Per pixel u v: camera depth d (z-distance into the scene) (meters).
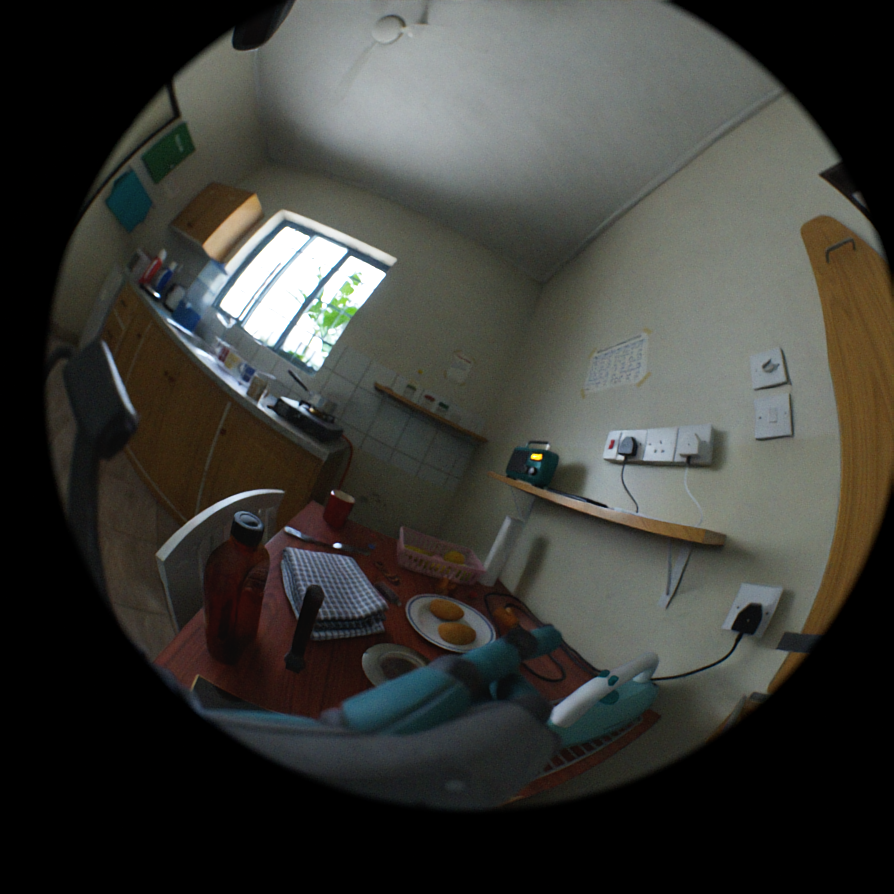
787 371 0.205
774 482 0.175
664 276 0.683
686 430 0.400
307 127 1.021
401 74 0.635
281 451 0.774
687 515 0.323
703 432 0.356
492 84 0.673
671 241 0.684
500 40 0.355
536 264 2.002
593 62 0.347
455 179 1.466
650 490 0.444
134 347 0.423
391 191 1.724
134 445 0.368
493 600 0.514
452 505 1.481
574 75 0.474
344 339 1.474
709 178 0.465
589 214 1.334
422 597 0.399
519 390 1.482
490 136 1.048
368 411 1.445
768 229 0.237
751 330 0.314
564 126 0.821
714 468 0.317
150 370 0.495
